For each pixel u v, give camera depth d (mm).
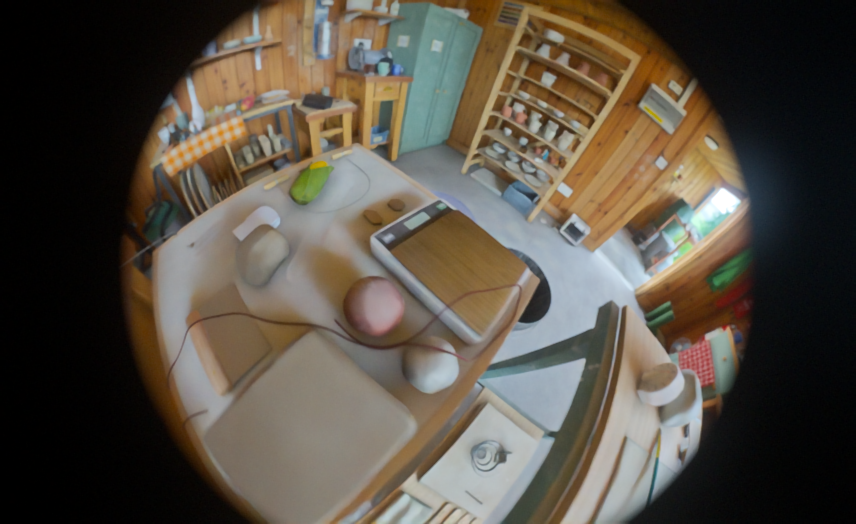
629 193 1320
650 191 1150
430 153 2129
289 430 92
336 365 130
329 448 95
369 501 497
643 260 2366
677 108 578
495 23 1068
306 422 100
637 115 903
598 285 1621
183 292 191
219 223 284
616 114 1029
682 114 572
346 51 990
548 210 2020
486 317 279
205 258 238
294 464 79
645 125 900
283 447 83
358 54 947
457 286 296
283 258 272
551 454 166
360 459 96
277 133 1121
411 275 296
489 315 282
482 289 304
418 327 293
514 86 1412
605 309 305
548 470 146
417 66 1186
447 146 2356
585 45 790
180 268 206
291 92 962
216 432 65
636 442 139
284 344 225
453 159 2169
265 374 108
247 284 248
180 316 171
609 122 1114
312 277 290
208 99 506
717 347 612
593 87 924
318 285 287
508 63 1066
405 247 312
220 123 527
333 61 995
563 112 1338
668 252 1848
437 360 212
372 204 409
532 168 1807
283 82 854
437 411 233
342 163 472
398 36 1034
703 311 1048
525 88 1405
